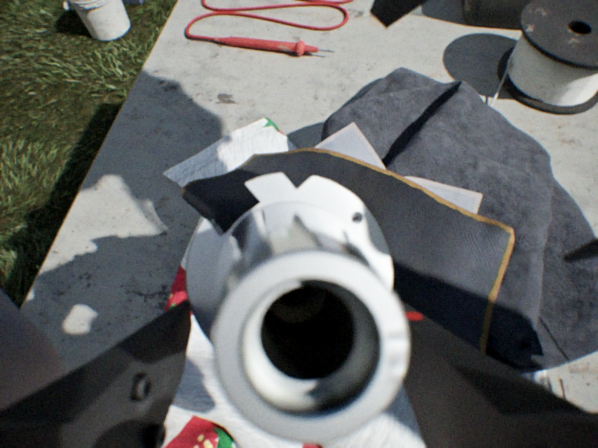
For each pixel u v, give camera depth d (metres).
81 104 1.439
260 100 0.376
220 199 0.262
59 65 1.542
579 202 0.308
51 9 1.751
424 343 0.097
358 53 0.404
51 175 1.283
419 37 0.413
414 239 0.258
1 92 1.494
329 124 0.301
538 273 0.247
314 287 0.093
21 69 1.555
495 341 0.230
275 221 0.079
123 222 0.316
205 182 0.284
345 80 0.385
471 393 0.078
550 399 0.072
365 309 0.053
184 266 0.291
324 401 0.052
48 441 0.060
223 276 0.065
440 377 0.090
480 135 0.294
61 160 1.312
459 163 0.277
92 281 0.292
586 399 0.240
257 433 0.204
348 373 0.056
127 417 0.084
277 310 0.092
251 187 0.119
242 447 0.206
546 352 0.242
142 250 0.303
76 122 1.395
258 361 0.055
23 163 1.295
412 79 0.358
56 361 0.166
